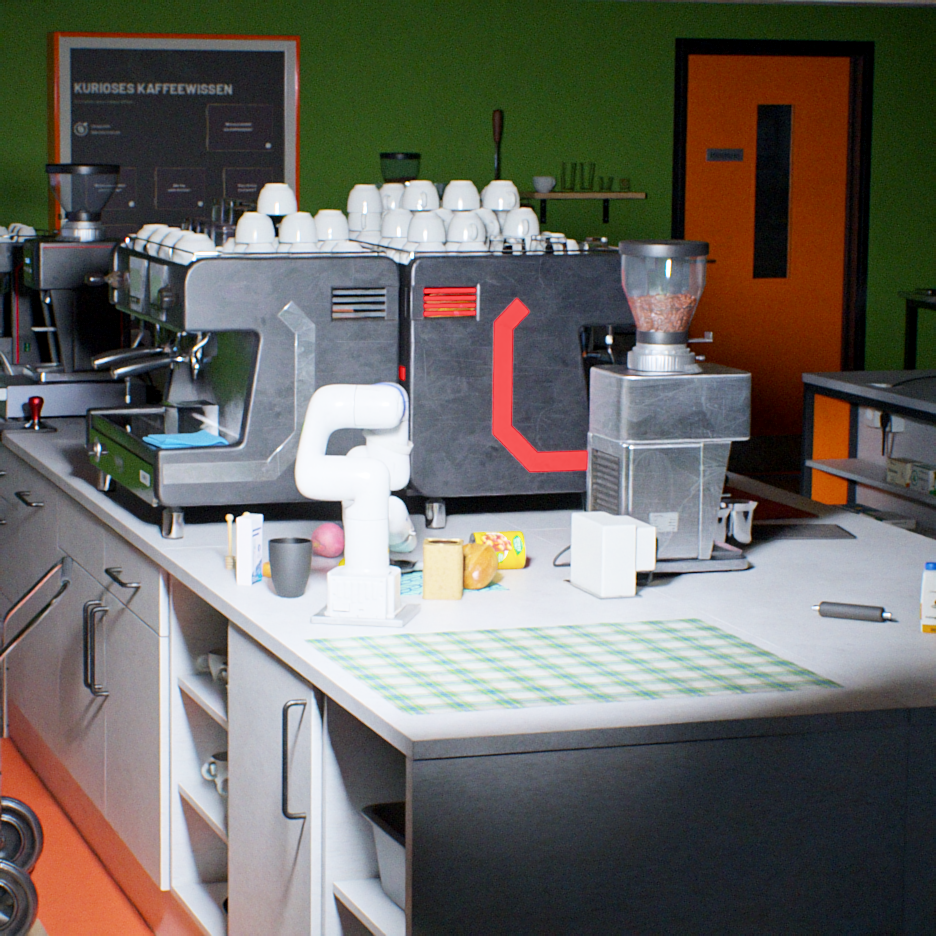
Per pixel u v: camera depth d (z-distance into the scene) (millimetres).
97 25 12087
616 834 4301
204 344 6040
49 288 7982
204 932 5660
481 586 5400
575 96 12827
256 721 5107
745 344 13386
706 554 5614
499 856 4244
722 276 13301
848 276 13468
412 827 4192
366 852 4780
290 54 12172
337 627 5029
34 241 7981
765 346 13421
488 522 6250
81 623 6728
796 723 4374
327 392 5220
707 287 13284
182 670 5881
